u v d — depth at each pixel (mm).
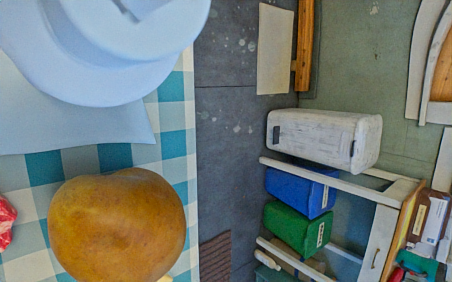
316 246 1581
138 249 143
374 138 1251
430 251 1232
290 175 1542
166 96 211
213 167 1416
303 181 1457
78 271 135
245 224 1690
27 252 165
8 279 162
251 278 1860
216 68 1296
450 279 1208
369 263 1153
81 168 181
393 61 1264
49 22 54
